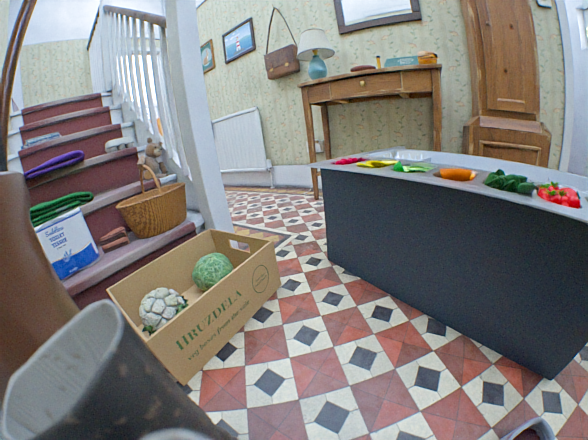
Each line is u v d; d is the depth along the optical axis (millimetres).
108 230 720
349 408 313
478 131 772
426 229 421
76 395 98
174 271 653
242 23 1427
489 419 205
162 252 729
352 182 563
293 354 448
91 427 57
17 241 124
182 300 552
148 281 571
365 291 609
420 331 439
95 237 675
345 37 1121
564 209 170
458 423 225
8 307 97
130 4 1480
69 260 481
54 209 528
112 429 66
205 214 828
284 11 1223
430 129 1109
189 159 746
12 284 107
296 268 770
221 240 759
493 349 323
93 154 908
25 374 65
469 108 915
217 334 463
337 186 618
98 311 118
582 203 170
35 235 163
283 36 1336
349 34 1097
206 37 1715
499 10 447
